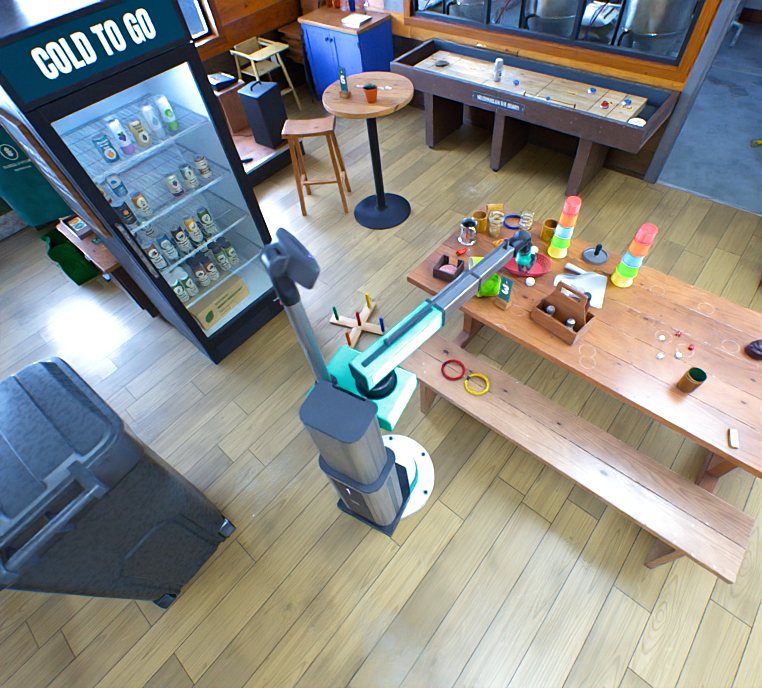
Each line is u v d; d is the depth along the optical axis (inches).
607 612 76.55
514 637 75.63
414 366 90.73
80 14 59.73
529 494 89.99
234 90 170.21
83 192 71.16
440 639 76.43
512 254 70.89
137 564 69.63
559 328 76.20
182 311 98.25
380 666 74.87
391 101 113.18
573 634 75.11
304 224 150.79
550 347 76.65
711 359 72.30
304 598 82.19
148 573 72.86
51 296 140.47
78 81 63.30
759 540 81.05
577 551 82.79
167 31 68.73
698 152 156.22
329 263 137.64
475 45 156.84
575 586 79.37
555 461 76.12
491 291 82.19
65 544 56.50
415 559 84.57
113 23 63.02
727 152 154.72
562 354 75.55
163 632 80.83
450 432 99.89
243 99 157.43
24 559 47.00
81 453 53.24
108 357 122.61
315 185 164.58
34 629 82.96
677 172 150.24
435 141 170.43
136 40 66.19
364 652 76.28
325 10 181.19
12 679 78.20
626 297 81.86
